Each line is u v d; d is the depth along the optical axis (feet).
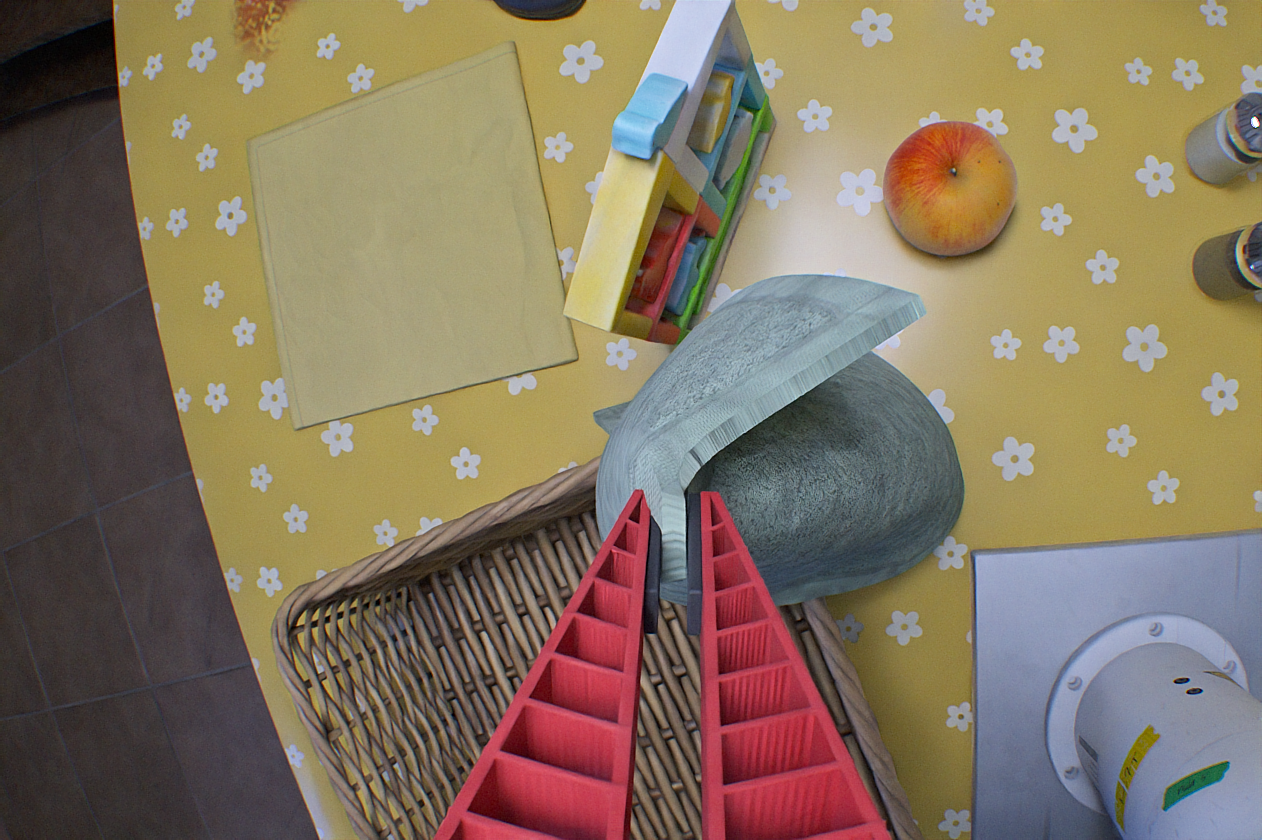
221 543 1.985
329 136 1.853
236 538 1.976
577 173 1.784
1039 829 1.682
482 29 1.794
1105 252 1.628
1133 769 1.268
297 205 1.876
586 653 0.414
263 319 1.924
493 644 1.866
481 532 1.505
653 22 1.736
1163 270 1.611
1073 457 1.667
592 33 1.757
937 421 1.340
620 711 0.348
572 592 1.823
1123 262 1.623
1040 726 1.669
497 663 1.863
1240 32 1.536
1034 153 1.636
